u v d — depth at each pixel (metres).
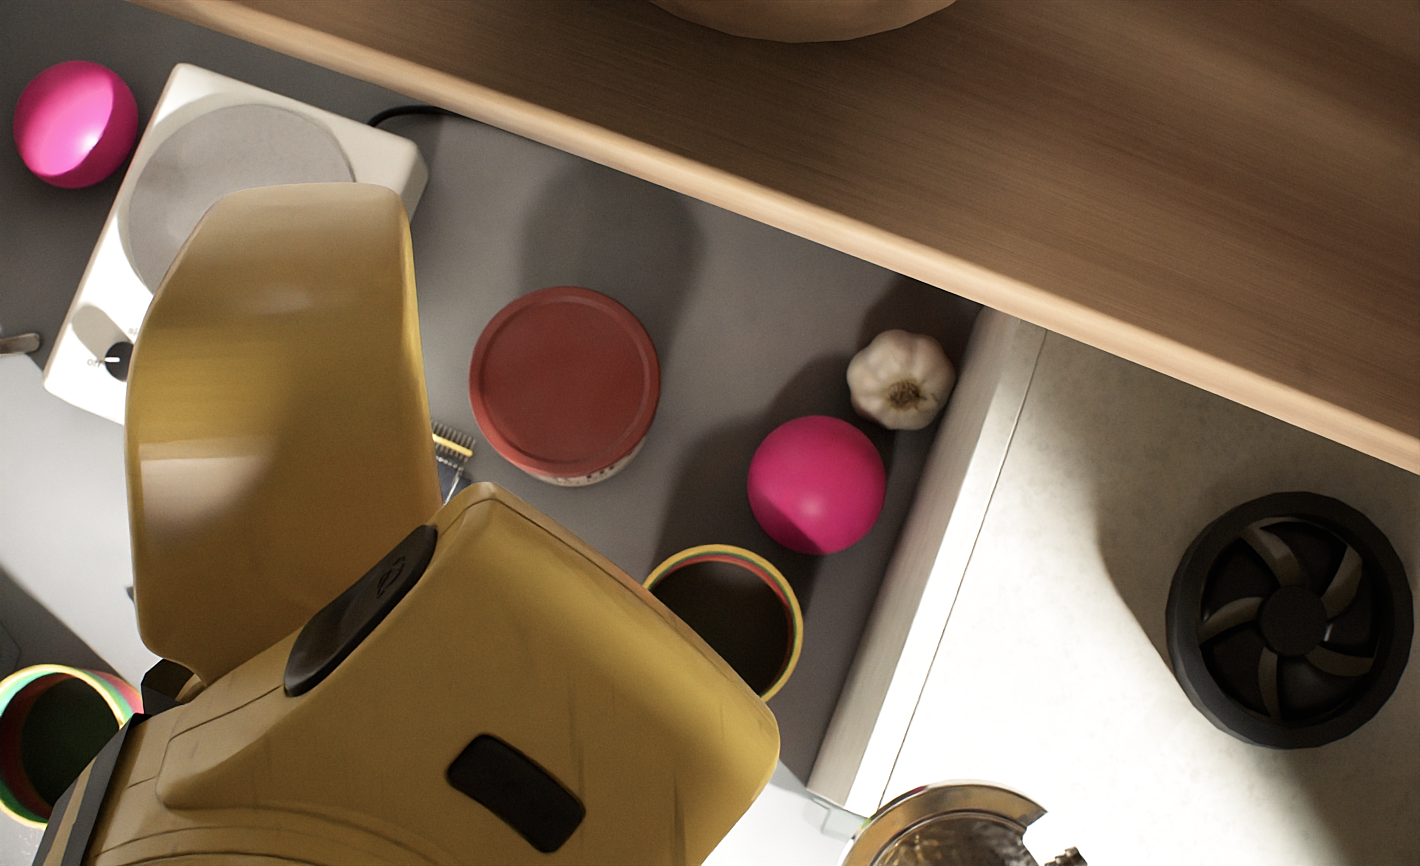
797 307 0.951
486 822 0.290
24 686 0.889
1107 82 0.355
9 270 0.956
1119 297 0.349
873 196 0.352
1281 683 0.708
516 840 0.292
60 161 0.923
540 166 0.962
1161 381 0.732
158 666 0.368
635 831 0.297
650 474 0.939
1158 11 0.357
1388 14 0.357
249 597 0.338
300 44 0.364
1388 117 0.354
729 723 0.299
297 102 0.919
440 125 0.965
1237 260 0.350
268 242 0.351
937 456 0.879
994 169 0.352
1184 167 0.352
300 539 0.334
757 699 0.310
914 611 0.722
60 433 0.944
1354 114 0.354
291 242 0.350
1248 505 0.708
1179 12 0.357
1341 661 0.715
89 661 0.928
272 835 0.277
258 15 0.358
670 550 0.934
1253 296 0.349
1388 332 0.348
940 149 0.353
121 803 0.291
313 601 0.339
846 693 0.890
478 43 0.357
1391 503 0.724
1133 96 0.354
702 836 0.300
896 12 0.347
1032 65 0.355
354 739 0.284
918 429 0.942
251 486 0.330
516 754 0.289
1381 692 0.698
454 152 0.963
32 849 0.914
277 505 0.331
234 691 0.303
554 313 0.876
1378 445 0.353
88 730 0.923
